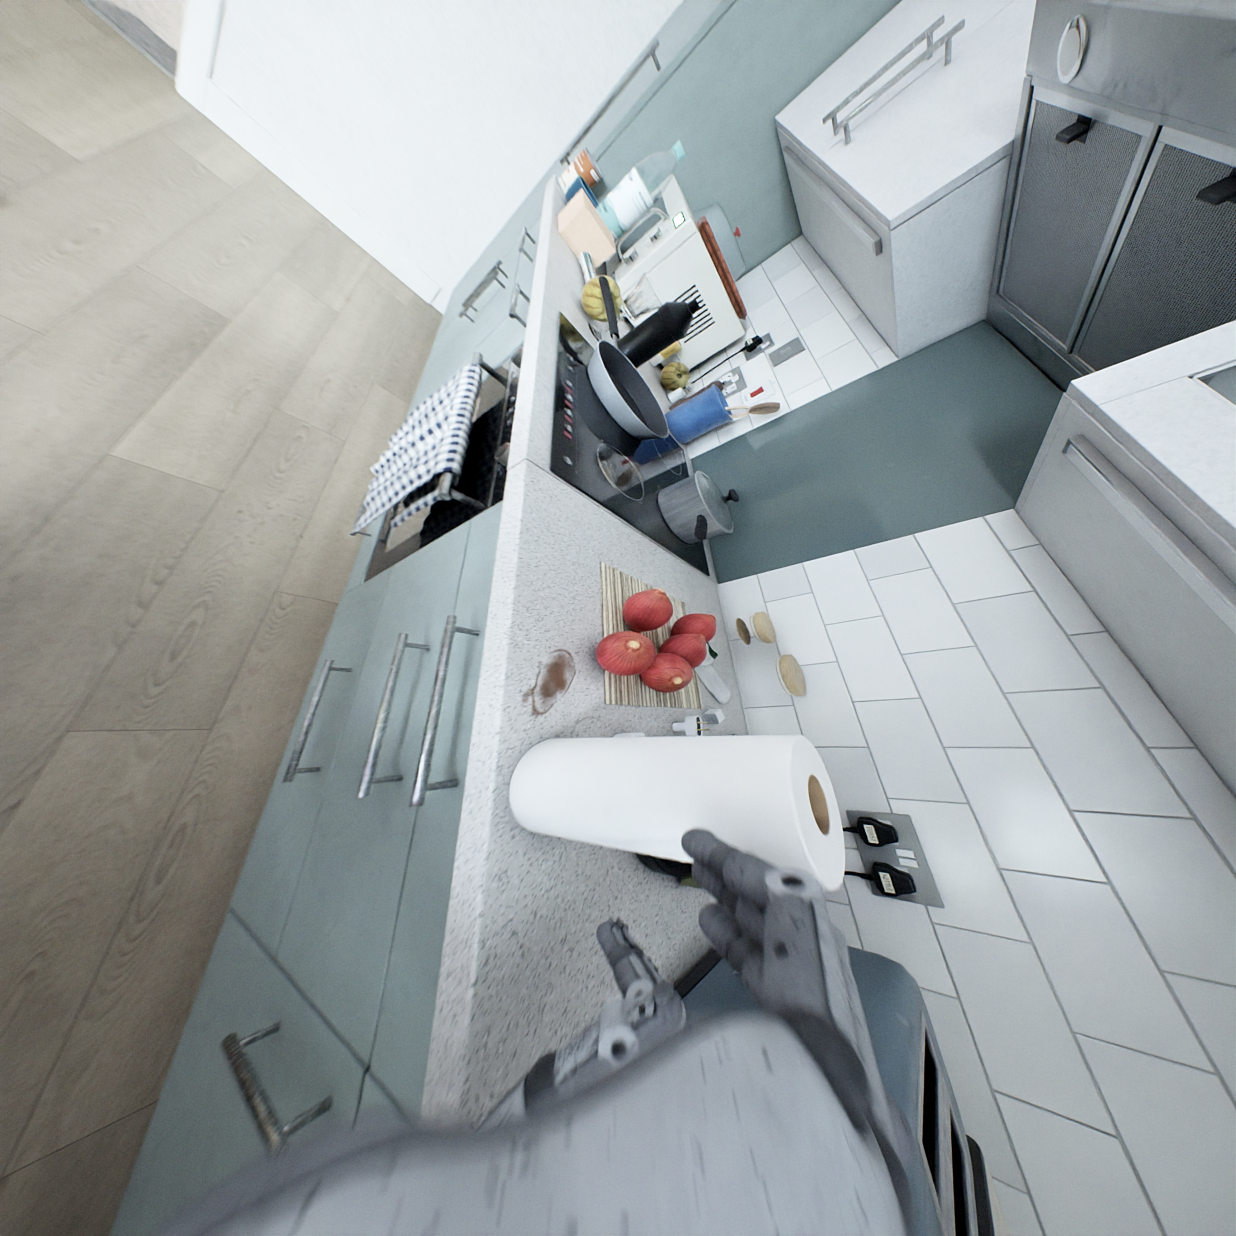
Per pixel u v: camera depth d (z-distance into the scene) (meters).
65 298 0.842
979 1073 0.454
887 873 0.544
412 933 0.343
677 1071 0.062
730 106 0.982
